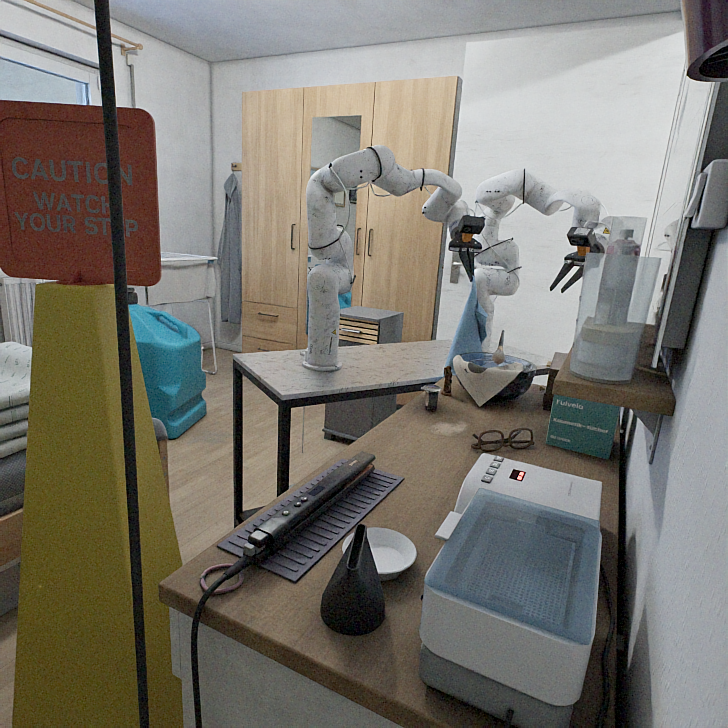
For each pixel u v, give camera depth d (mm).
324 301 1468
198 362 2878
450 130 2798
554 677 374
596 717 427
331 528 666
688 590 325
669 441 509
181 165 4024
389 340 2674
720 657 242
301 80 3776
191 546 1821
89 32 3200
